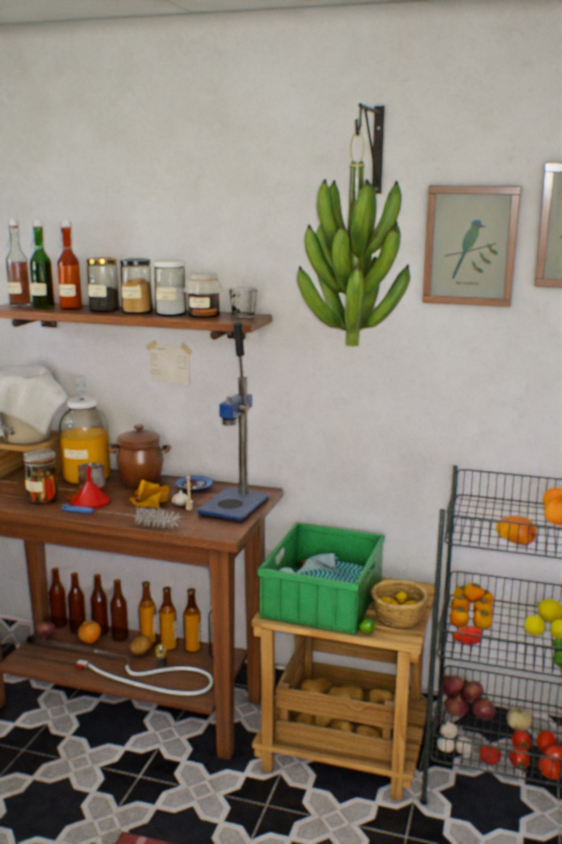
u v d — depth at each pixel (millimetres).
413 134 2299
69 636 2947
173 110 2480
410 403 2511
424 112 2275
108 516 2479
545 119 2191
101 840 2273
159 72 2461
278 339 2579
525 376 2388
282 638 2874
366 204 2003
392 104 2293
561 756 2312
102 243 2667
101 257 2610
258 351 2610
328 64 2314
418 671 2690
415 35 2229
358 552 2641
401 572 2673
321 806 2399
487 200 2274
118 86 2509
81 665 2748
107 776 2516
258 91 2391
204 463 2777
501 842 2272
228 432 2719
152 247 2620
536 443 2432
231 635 2480
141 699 2615
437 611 2230
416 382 2488
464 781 2501
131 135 2539
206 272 2513
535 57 2159
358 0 2194
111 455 2876
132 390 2781
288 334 2565
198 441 2760
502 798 2433
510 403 2422
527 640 2608
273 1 2211
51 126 2609
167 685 2665
